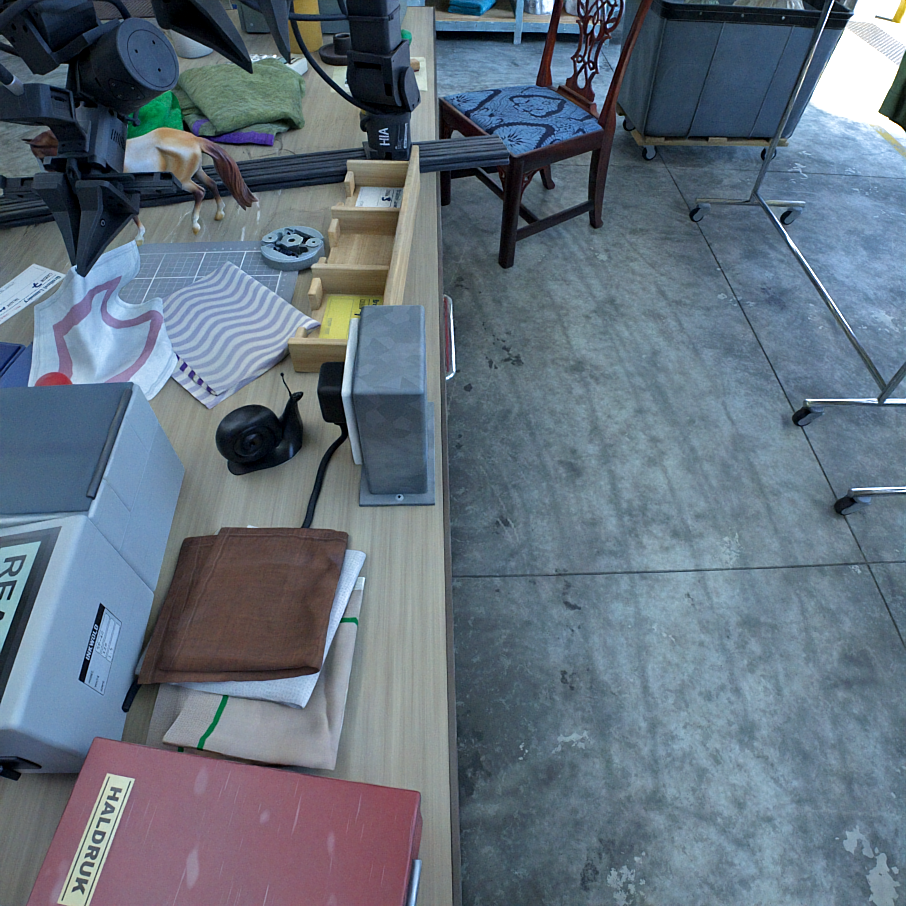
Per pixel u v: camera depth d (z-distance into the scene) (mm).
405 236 670
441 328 644
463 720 1264
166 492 474
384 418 432
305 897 270
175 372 593
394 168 797
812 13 2265
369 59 707
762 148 2972
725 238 2430
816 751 1228
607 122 2046
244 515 496
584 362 1949
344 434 510
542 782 1191
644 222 2485
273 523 492
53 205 515
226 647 405
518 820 1148
